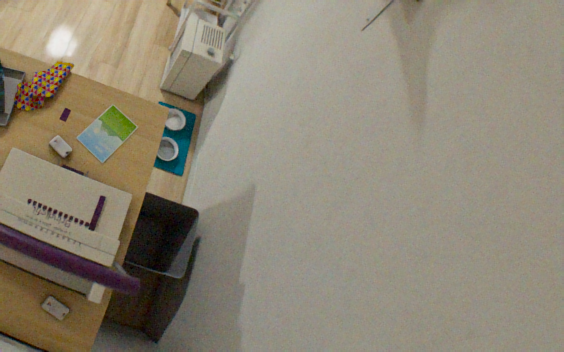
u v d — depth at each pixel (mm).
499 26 267
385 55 546
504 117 241
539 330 103
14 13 2225
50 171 753
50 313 640
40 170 752
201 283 1048
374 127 529
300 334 489
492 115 263
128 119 899
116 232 695
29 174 746
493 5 279
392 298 333
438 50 395
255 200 939
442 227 299
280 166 869
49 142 841
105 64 2069
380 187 461
